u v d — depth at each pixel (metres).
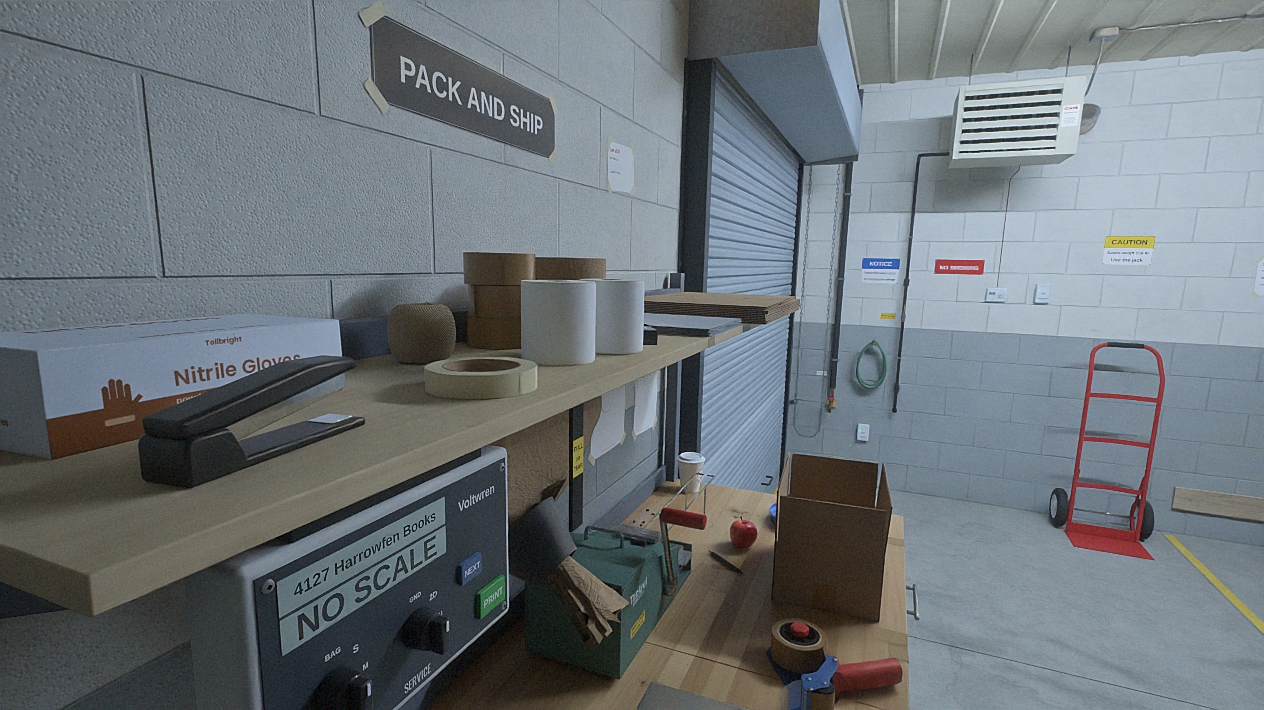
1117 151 3.765
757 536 1.707
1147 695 2.426
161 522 0.311
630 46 1.621
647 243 1.847
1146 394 3.882
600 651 1.100
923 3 2.927
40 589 0.275
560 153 1.337
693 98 2.048
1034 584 3.249
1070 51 3.425
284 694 0.356
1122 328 3.881
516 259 0.902
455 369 0.663
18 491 0.347
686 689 1.092
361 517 0.401
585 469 1.583
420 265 0.972
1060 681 2.492
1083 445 4.052
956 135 3.533
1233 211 3.598
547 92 1.270
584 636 0.781
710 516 1.834
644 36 1.699
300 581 0.359
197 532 0.301
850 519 1.289
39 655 0.566
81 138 0.562
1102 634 2.821
